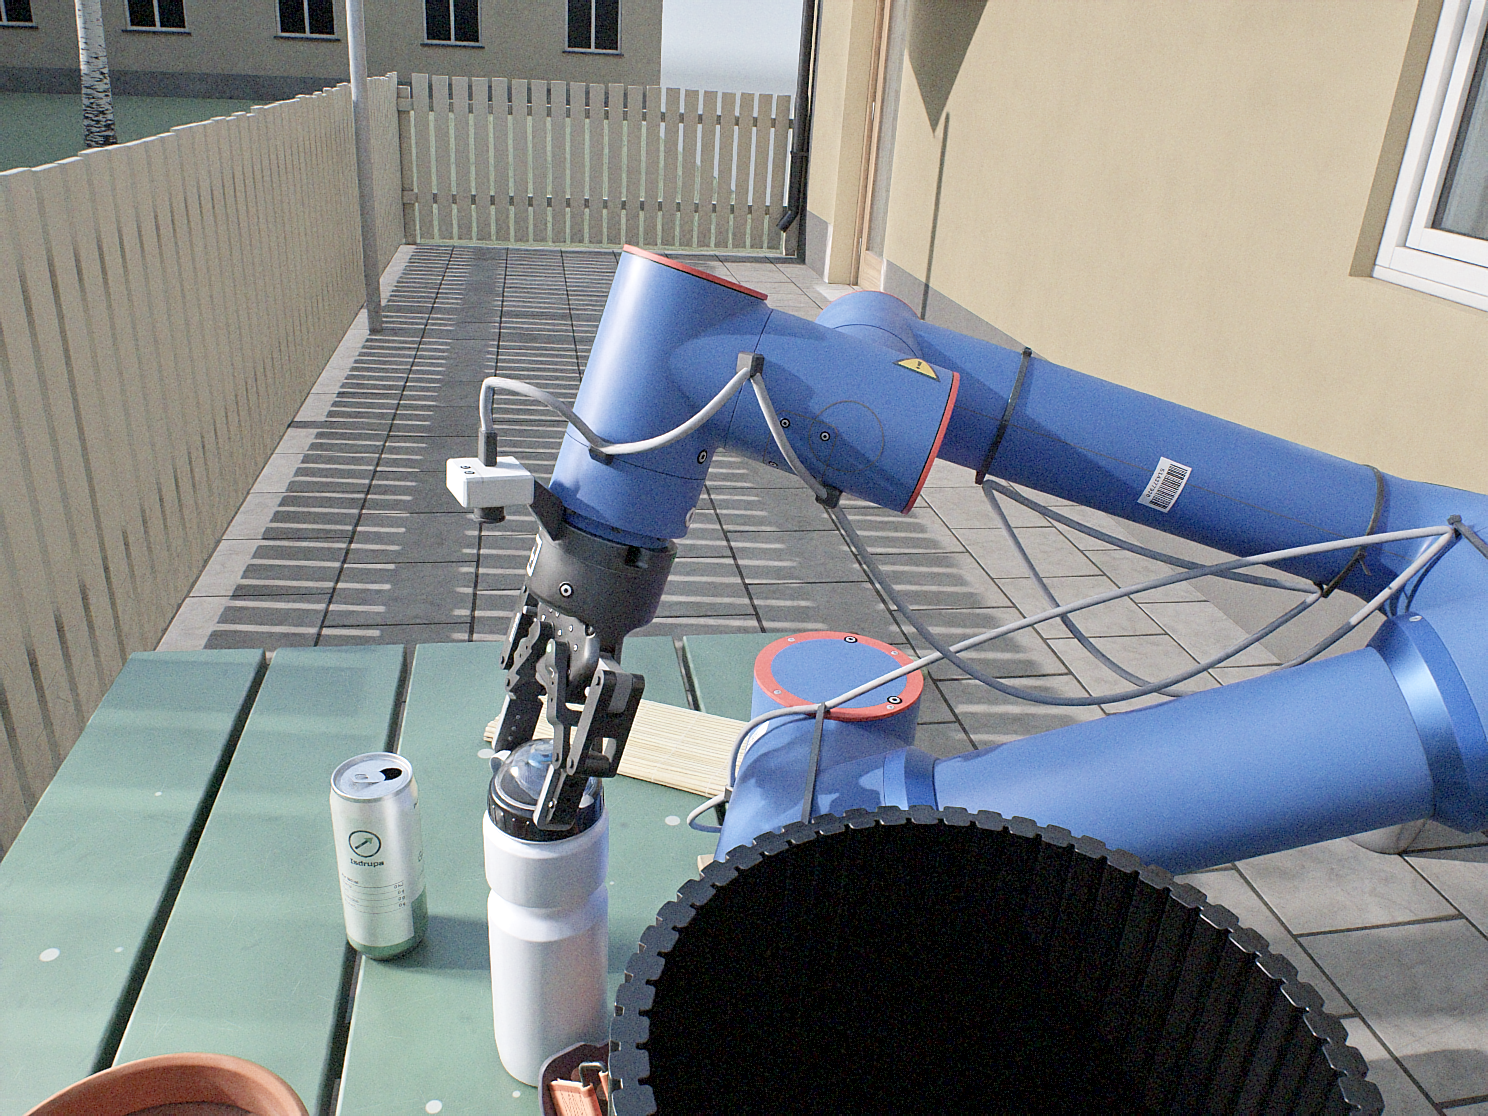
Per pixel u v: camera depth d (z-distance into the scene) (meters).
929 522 3.548
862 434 0.556
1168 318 3.314
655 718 1.093
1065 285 3.957
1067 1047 0.489
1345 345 2.580
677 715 1.100
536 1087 0.708
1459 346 2.250
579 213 7.579
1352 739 0.543
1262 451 0.648
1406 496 0.647
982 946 0.495
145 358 2.428
